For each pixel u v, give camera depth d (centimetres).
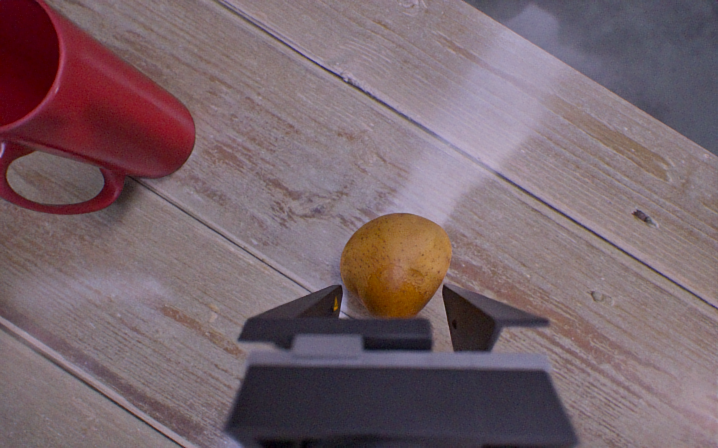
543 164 22.7
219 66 23.0
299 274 22.6
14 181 22.9
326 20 23.1
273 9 23.1
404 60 23.0
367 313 22.5
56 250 22.7
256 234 22.7
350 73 23.0
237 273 22.6
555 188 22.7
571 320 22.4
